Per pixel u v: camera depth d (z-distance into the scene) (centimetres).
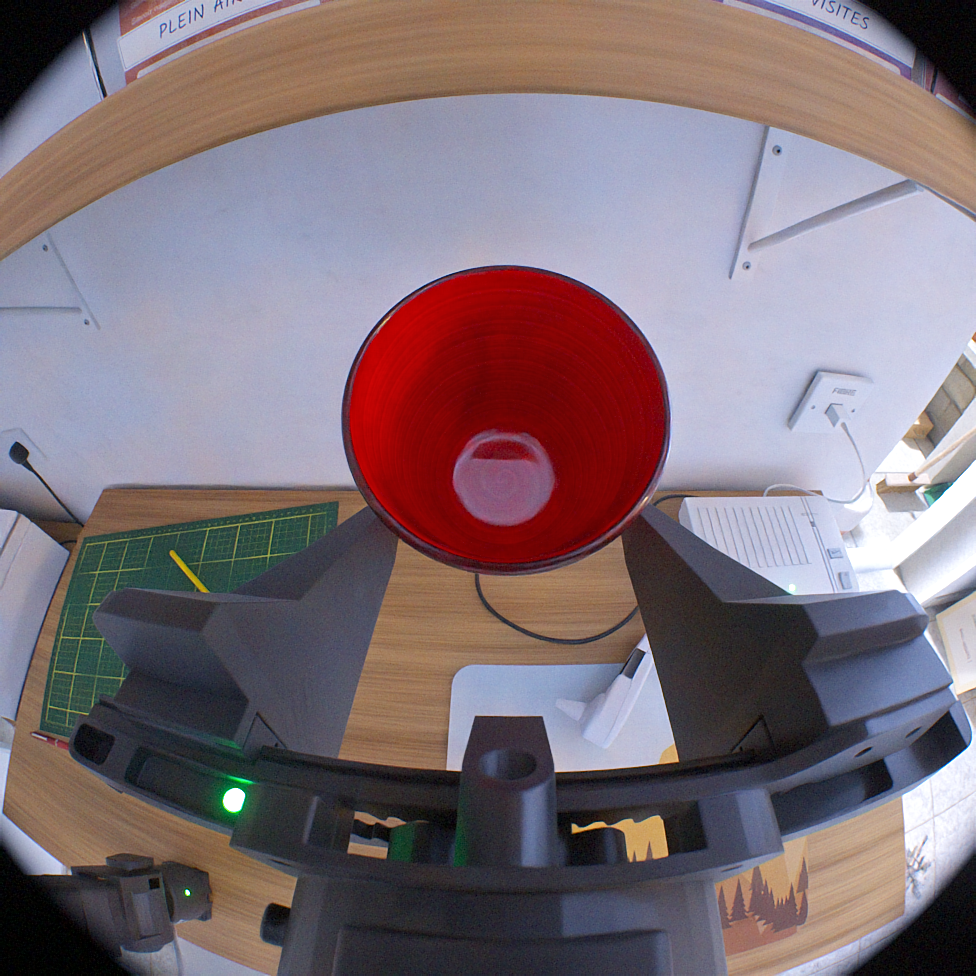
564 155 23.1
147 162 5.7
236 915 22.7
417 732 35.0
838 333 31.3
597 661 38.3
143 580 44.1
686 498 44.6
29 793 25.0
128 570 45.0
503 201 26.0
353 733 34.9
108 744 5.7
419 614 42.1
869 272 25.7
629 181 24.1
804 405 37.1
